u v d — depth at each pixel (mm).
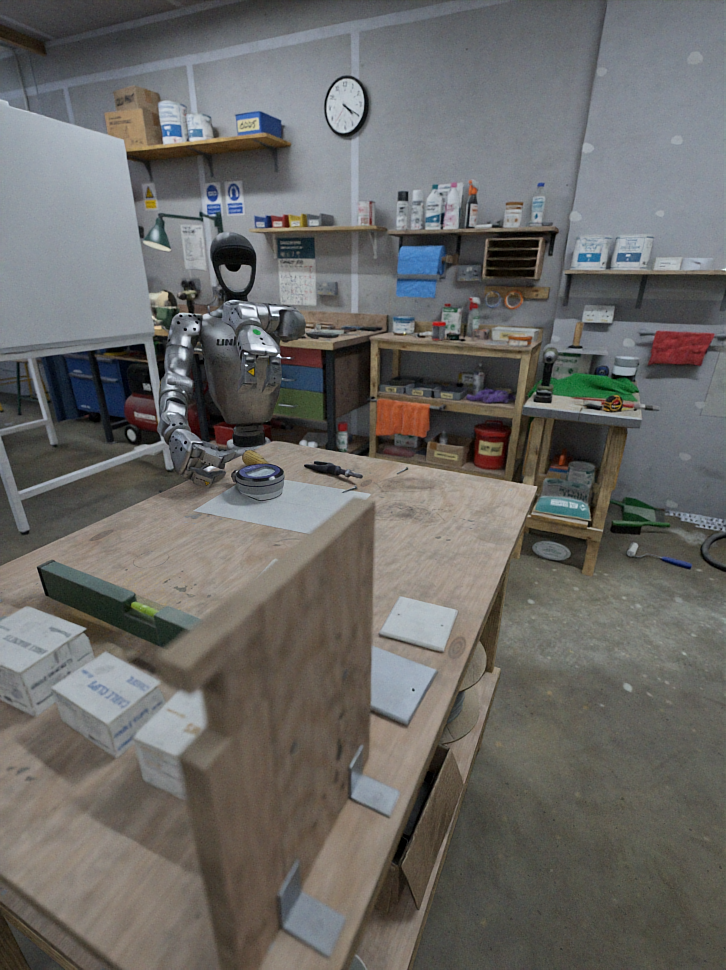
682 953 985
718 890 1087
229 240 1196
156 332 3151
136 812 424
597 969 959
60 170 2307
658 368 2612
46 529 2545
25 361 4211
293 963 333
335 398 2849
